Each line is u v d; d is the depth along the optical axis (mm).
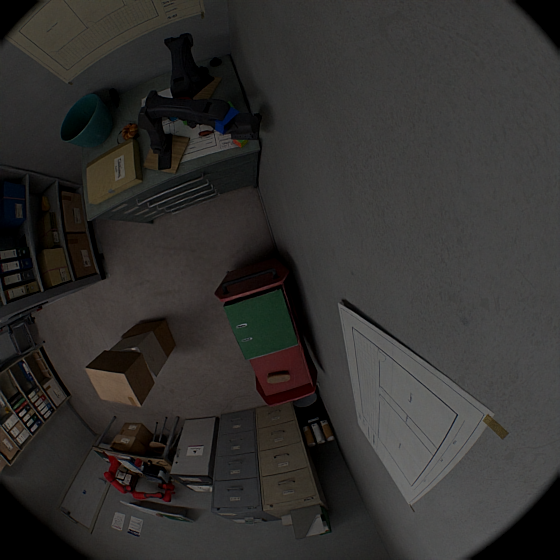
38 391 1089
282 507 749
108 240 1611
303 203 583
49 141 609
